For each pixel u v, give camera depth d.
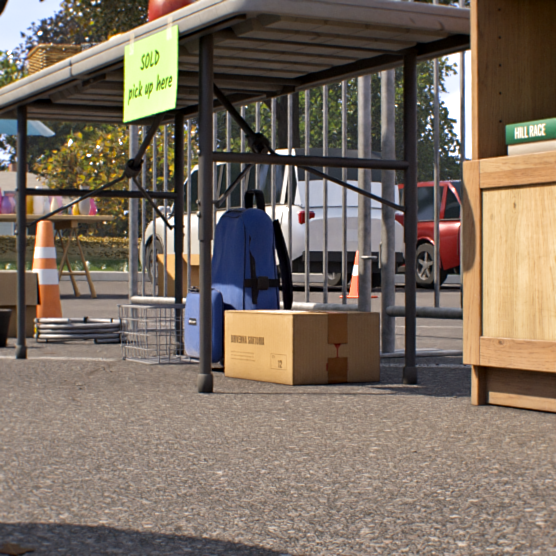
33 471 1.589
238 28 2.670
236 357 3.081
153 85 2.740
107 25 33.606
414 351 2.904
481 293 2.379
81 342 4.738
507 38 2.446
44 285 5.784
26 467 1.622
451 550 1.132
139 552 1.123
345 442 1.885
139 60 2.808
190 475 1.568
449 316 3.600
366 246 3.969
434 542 1.167
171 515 1.302
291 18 2.531
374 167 2.862
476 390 2.418
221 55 2.926
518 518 1.281
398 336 5.247
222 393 2.679
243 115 4.725
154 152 5.471
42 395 2.615
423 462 1.678
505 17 2.444
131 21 33.378
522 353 2.270
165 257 5.366
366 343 2.966
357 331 2.954
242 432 2.007
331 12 2.478
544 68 2.485
